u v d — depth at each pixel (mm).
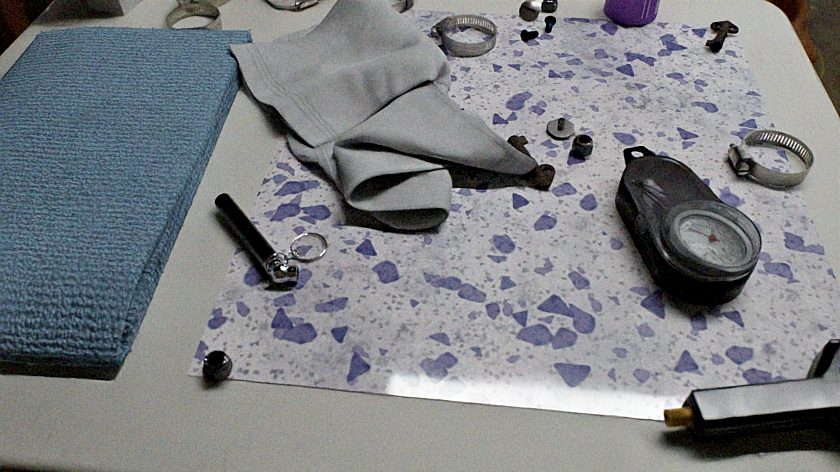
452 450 352
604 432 358
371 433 359
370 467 346
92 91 539
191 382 381
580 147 503
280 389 377
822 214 467
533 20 647
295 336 400
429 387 376
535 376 380
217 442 356
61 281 398
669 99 558
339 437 357
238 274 434
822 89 569
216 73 556
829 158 507
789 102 556
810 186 486
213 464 348
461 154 477
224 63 566
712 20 647
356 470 345
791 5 1903
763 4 667
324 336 400
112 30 602
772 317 406
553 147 517
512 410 367
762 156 508
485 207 473
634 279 428
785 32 631
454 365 386
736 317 407
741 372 380
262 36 634
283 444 355
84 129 506
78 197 455
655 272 422
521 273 432
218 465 347
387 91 533
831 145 518
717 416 338
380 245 450
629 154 476
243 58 571
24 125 509
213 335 401
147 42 590
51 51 584
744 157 486
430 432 359
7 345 381
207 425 363
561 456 349
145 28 606
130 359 392
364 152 484
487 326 404
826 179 491
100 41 589
